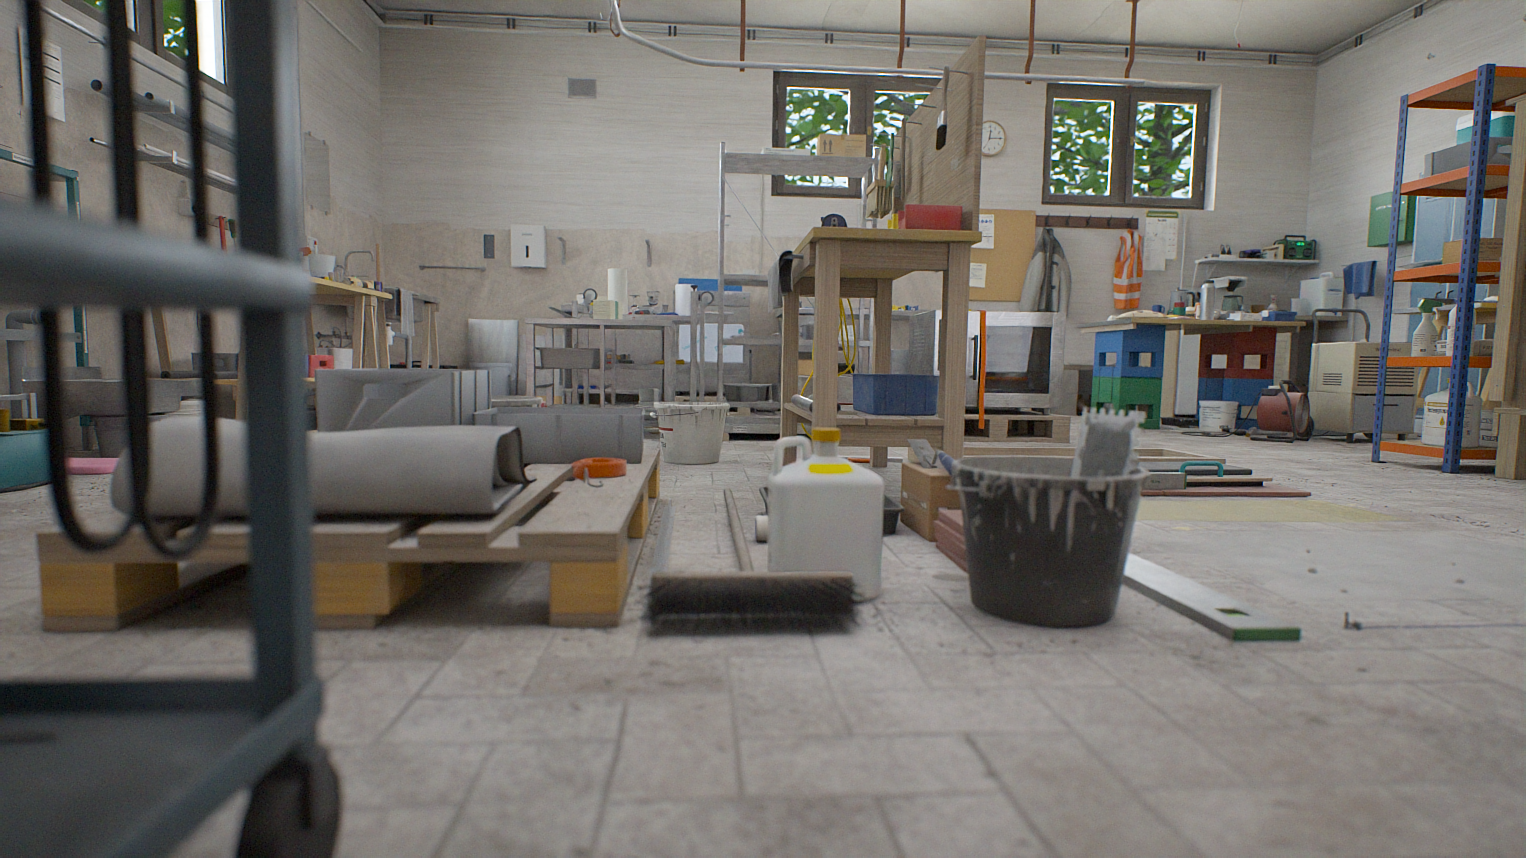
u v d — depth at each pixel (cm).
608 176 705.7
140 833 40.3
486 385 218.9
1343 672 109.2
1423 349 357.8
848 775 79.5
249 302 49.8
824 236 221.1
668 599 122.7
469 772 78.9
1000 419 449.2
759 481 281.6
